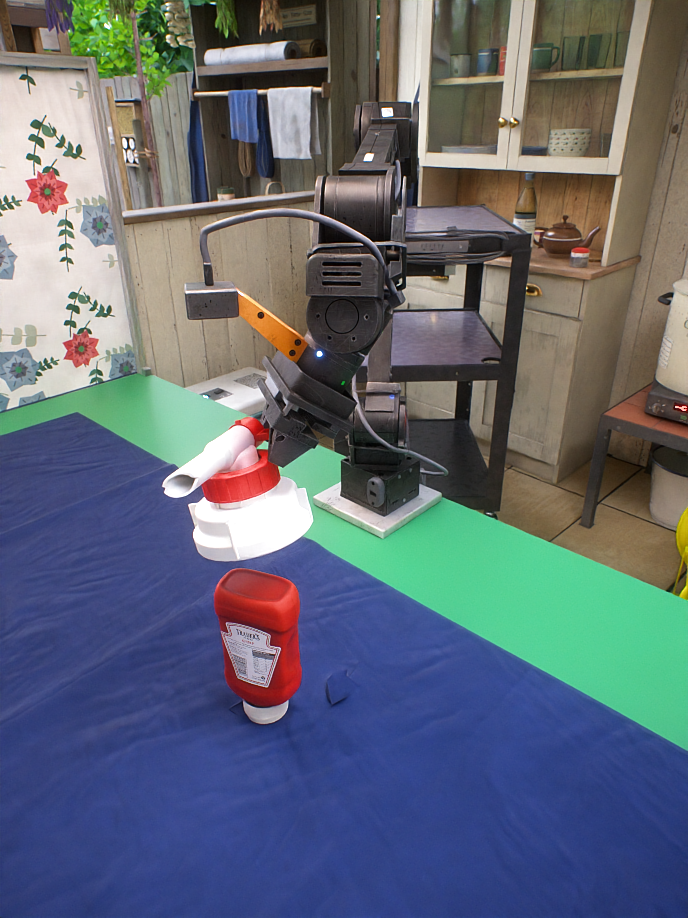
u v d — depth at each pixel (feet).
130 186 17.628
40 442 4.277
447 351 7.105
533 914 1.753
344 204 1.786
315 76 11.486
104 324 5.068
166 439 4.300
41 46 11.252
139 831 1.962
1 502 3.622
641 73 6.925
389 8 9.632
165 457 4.075
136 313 5.165
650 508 8.135
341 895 1.797
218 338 9.288
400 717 2.305
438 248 6.045
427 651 2.582
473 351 7.090
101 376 5.184
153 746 2.217
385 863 1.869
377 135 2.547
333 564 3.083
